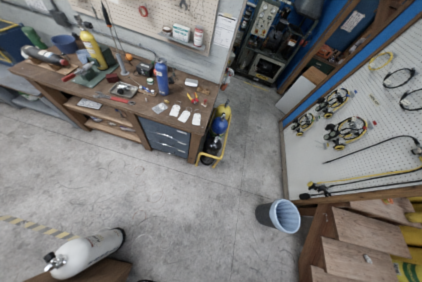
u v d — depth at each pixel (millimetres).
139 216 1338
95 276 815
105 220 1258
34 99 1523
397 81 987
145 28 1038
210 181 1687
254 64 2779
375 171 964
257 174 1893
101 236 914
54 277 648
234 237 1438
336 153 1301
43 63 965
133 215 1330
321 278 1244
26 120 1533
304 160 1676
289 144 2073
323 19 2171
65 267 654
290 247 1513
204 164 1756
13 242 1038
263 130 2364
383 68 1107
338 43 2723
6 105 1560
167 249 1259
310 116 1813
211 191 1628
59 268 645
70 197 1280
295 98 2440
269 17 2107
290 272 1389
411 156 807
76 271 681
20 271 973
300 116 2021
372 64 1150
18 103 1477
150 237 1275
